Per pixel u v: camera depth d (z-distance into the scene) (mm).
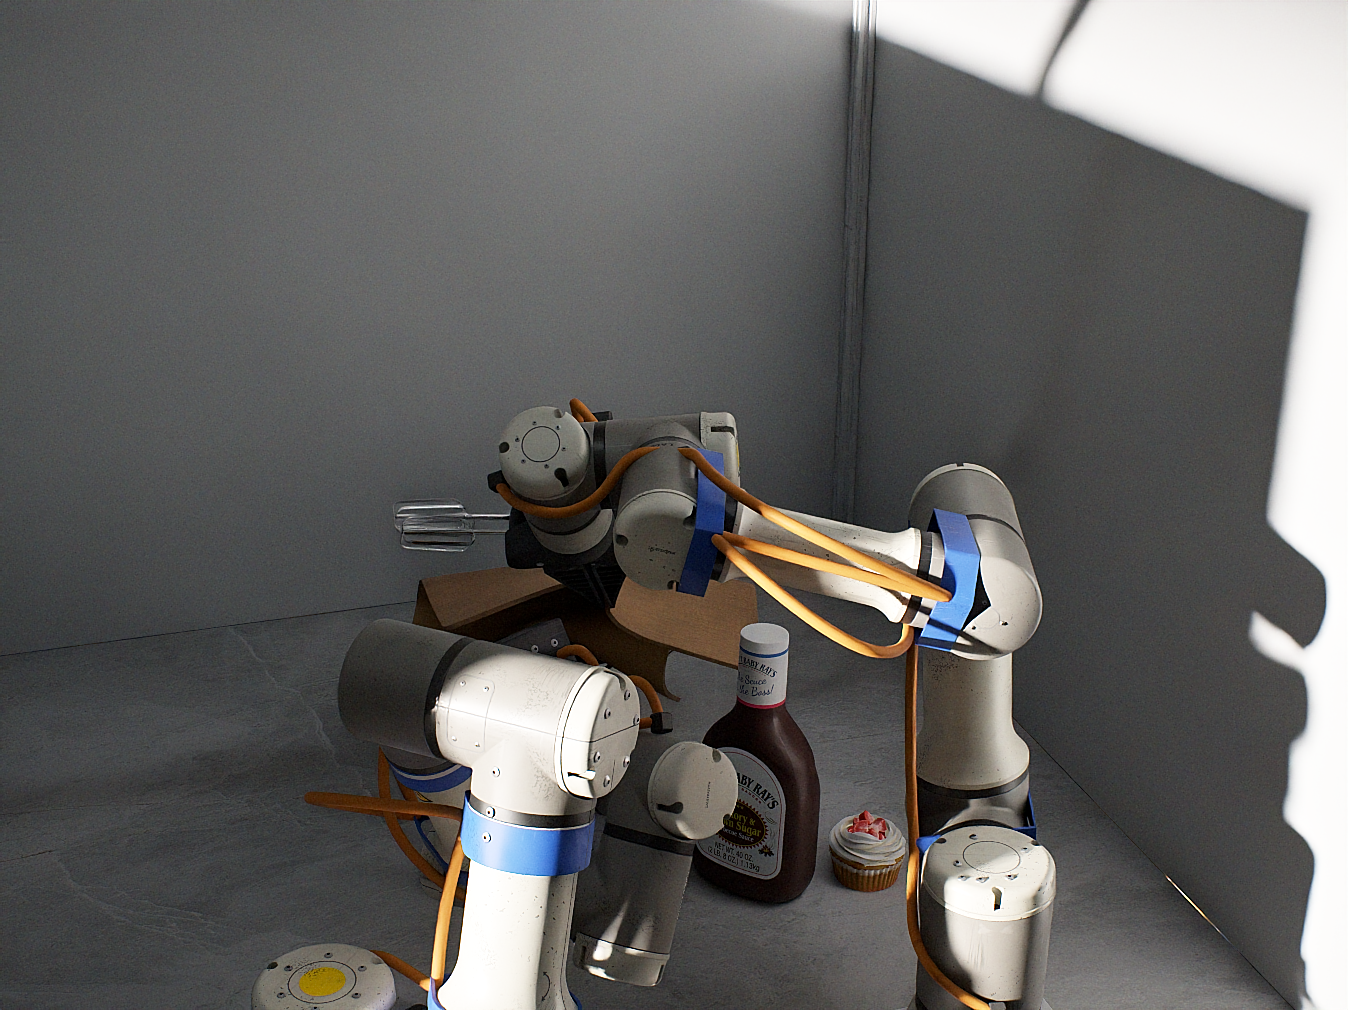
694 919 1576
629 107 1977
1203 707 1544
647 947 1220
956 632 1205
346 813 1722
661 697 1924
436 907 1589
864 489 2193
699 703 1913
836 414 2195
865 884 1607
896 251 2026
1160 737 1616
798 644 2032
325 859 1654
